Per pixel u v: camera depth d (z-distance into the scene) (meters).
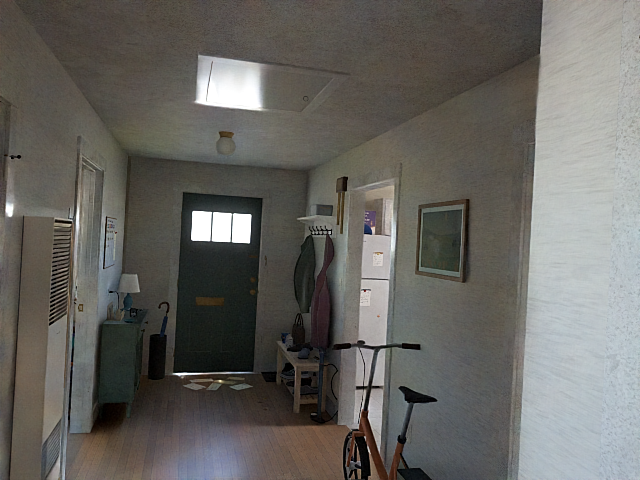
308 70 2.424
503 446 2.172
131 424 4.174
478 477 2.367
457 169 2.699
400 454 2.534
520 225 2.141
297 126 3.694
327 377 4.839
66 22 2.044
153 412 4.479
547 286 0.793
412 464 3.027
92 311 3.950
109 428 4.065
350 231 4.416
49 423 2.241
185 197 5.734
